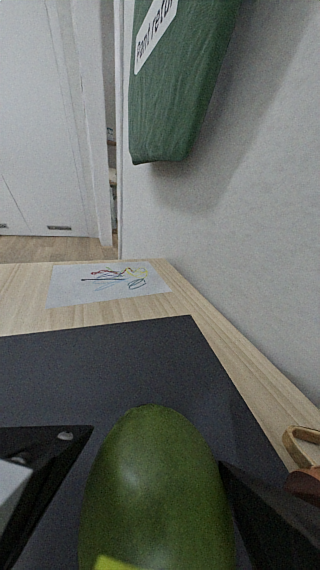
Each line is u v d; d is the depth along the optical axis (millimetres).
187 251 292
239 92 157
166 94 177
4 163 1413
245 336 205
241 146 165
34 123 1292
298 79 117
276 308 162
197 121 161
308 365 145
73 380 120
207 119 198
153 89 197
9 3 917
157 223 390
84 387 117
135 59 223
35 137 1353
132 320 183
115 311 191
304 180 124
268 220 154
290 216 137
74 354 137
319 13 103
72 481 81
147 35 186
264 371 153
